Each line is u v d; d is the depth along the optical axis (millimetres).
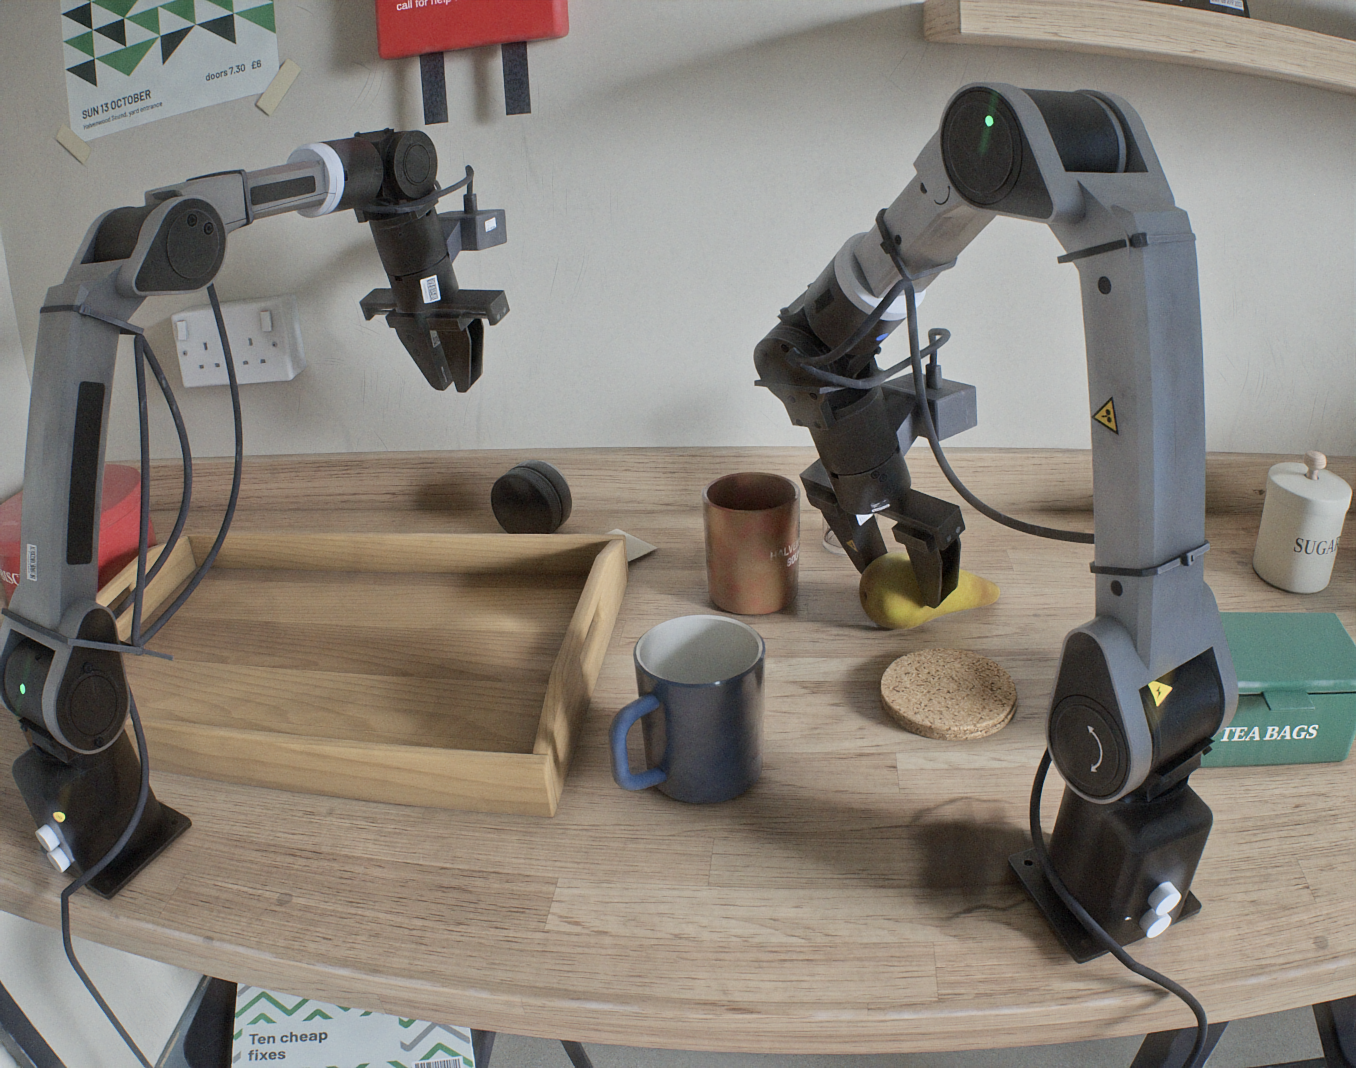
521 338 961
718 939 504
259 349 948
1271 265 834
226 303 957
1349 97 741
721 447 984
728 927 512
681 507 1002
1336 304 838
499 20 785
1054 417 936
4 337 985
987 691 675
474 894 540
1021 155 388
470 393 992
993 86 389
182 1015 1279
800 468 969
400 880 549
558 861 565
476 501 1024
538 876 553
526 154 878
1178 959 449
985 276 883
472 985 477
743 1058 1343
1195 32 583
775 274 907
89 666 494
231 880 542
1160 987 434
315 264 945
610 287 929
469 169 806
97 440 506
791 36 805
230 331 942
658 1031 469
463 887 545
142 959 1209
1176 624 426
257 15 827
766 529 771
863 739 656
